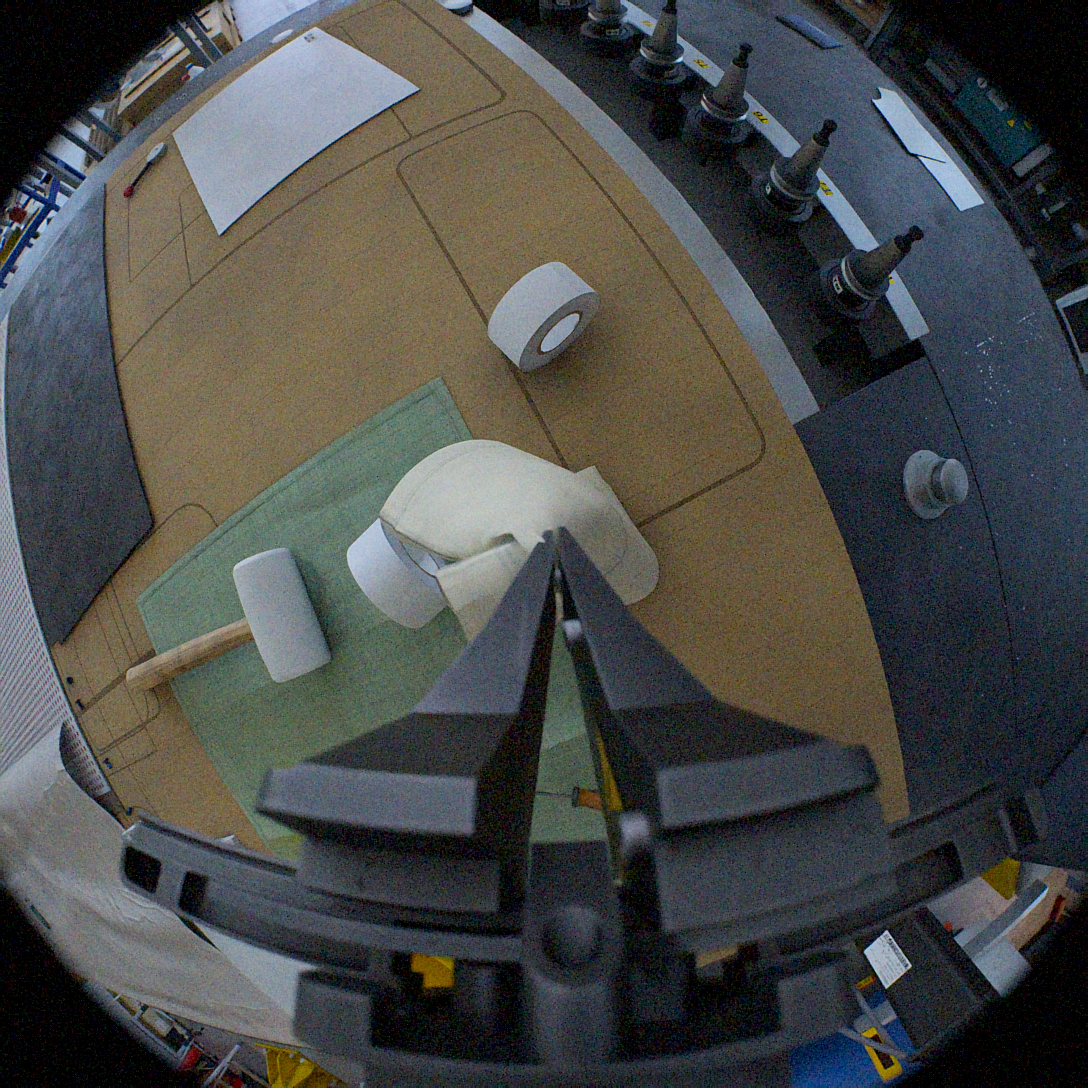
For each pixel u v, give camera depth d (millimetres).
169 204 346
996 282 323
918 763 359
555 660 353
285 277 346
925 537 348
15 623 389
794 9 301
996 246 318
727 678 349
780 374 348
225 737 372
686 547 345
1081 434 324
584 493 166
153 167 344
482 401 346
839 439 348
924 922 147
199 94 347
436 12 317
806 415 349
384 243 341
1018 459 336
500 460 206
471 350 344
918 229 205
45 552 372
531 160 331
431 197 337
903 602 353
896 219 328
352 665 359
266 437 355
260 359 351
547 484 154
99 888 417
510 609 82
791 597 344
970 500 343
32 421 365
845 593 341
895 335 332
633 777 51
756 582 344
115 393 355
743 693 349
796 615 344
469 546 152
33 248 375
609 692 64
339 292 345
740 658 348
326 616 353
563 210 334
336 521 354
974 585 347
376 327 346
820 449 350
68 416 360
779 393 349
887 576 352
